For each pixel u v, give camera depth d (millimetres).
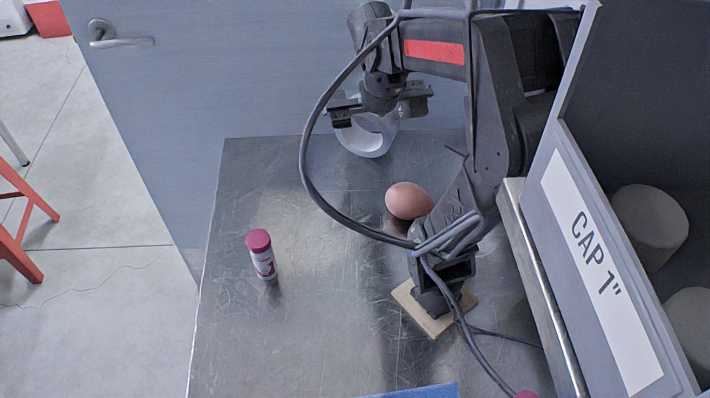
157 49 886
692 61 193
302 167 422
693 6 171
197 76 944
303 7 846
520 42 319
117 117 1006
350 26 601
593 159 238
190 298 1567
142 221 1780
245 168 808
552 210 210
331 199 764
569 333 204
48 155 2018
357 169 809
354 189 779
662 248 203
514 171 308
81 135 2106
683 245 235
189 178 1178
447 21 384
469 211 413
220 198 763
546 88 355
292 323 621
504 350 597
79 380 1364
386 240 464
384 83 576
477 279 668
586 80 197
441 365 584
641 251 209
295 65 944
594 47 185
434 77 992
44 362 1395
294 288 656
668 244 203
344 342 604
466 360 588
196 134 1066
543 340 224
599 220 172
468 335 598
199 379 568
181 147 1093
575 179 188
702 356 166
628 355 154
